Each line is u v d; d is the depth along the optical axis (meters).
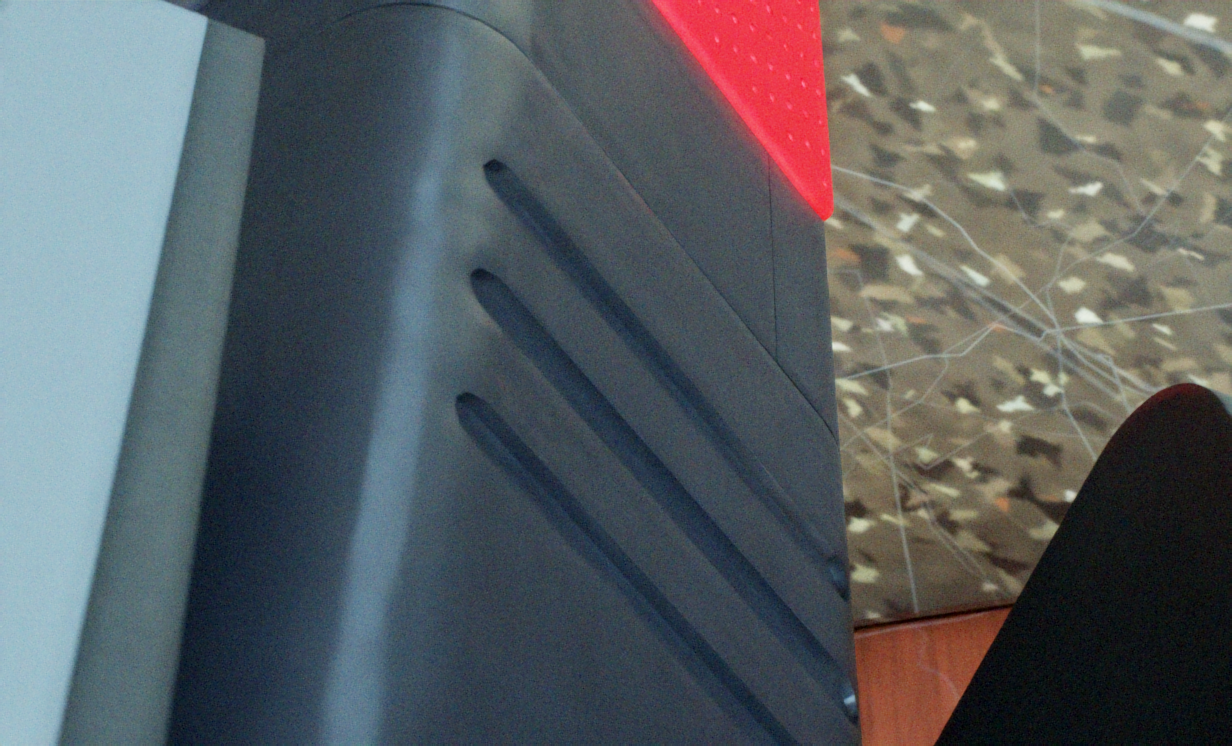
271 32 0.092
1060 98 0.204
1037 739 0.077
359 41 0.087
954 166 0.208
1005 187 0.209
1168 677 0.070
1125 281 0.215
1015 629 0.080
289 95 0.087
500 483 0.072
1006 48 0.201
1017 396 0.223
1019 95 0.204
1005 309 0.217
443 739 0.063
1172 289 0.215
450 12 0.088
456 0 0.089
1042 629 0.079
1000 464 0.228
